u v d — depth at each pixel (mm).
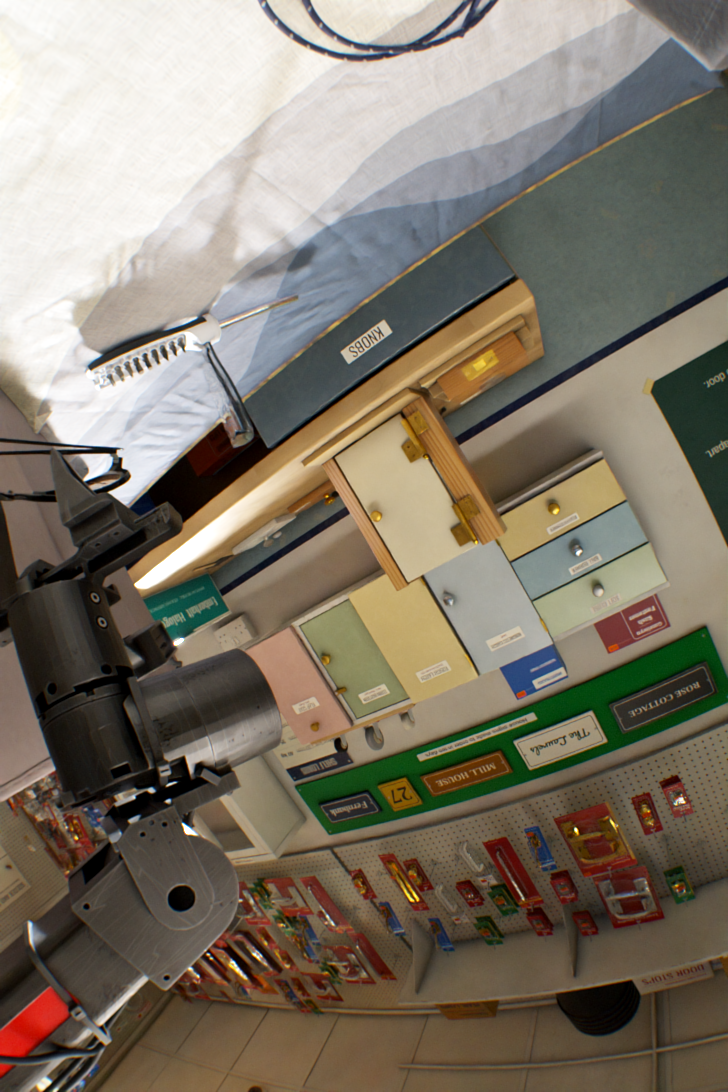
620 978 1179
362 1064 1763
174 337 465
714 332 1043
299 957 2099
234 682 247
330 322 667
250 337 585
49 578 235
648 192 1006
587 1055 1348
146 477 814
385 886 1762
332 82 270
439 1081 1518
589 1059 1310
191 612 1424
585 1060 1315
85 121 203
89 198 260
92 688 219
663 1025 1302
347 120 315
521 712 1423
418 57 274
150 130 237
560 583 1084
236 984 2424
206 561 1363
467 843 1586
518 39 283
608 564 1040
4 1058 109
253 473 901
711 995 1302
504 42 283
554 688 1387
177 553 1033
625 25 288
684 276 1034
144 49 179
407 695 1294
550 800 1447
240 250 414
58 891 2655
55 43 146
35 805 2554
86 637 221
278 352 669
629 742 1332
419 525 937
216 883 202
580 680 1356
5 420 347
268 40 213
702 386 1085
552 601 1099
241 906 1945
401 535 953
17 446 353
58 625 216
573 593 1079
